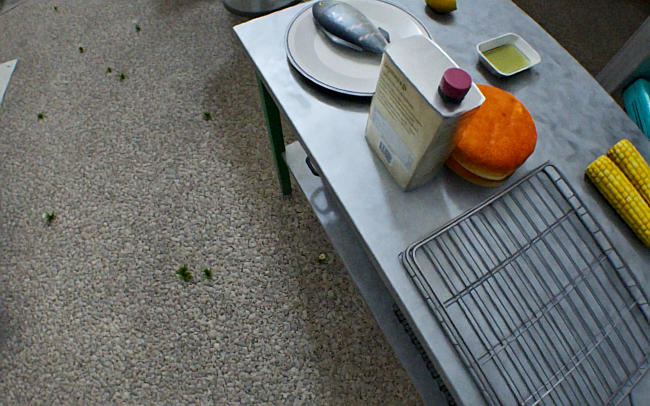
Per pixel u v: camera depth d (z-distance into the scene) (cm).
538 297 41.8
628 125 54.9
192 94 148.0
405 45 35.8
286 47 56.2
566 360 38.2
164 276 114.7
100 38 166.2
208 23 168.8
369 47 55.6
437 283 42.6
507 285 39.6
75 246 117.9
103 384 98.5
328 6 58.1
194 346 105.5
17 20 179.1
